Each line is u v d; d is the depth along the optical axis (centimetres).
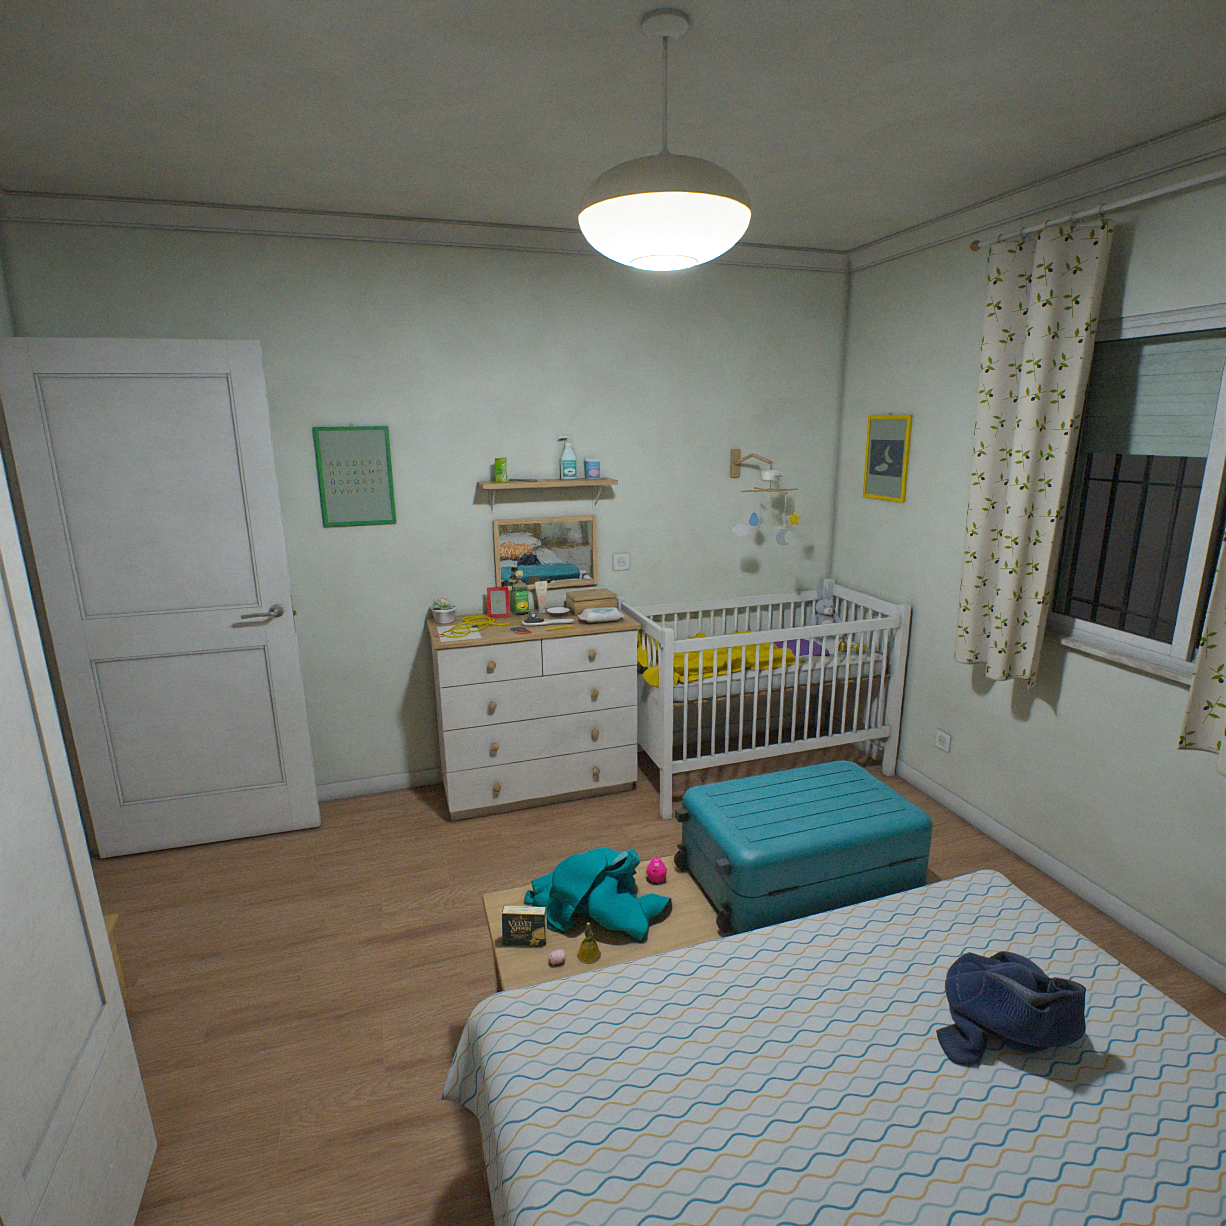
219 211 264.3
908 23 147.0
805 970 155.5
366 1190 161.2
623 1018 143.3
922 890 181.2
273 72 164.9
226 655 283.7
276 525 276.6
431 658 334.5
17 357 240.6
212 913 255.4
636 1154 116.0
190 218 264.0
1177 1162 112.9
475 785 309.4
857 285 351.3
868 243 329.3
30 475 249.7
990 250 246.6
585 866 181.7
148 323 269.0
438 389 307.8
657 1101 125.3
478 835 304.2
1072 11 142.1
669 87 175.3
